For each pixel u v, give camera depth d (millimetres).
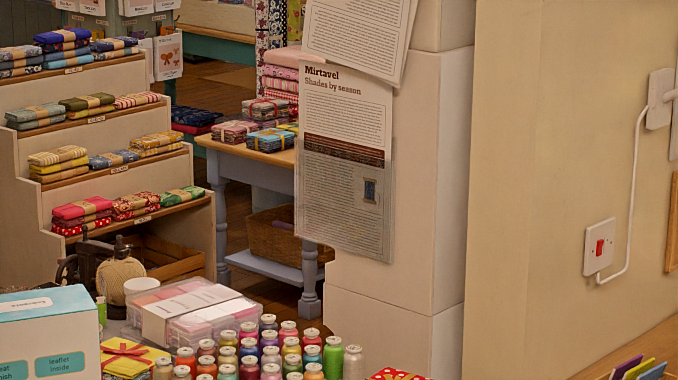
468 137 2261
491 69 2087
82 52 4470
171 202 4466
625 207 2333
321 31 2267
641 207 2379
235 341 2296
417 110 2202
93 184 4321
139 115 4555
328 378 2280
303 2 5863
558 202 2153
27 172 4245
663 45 2320
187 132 6161
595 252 2252
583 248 2247
